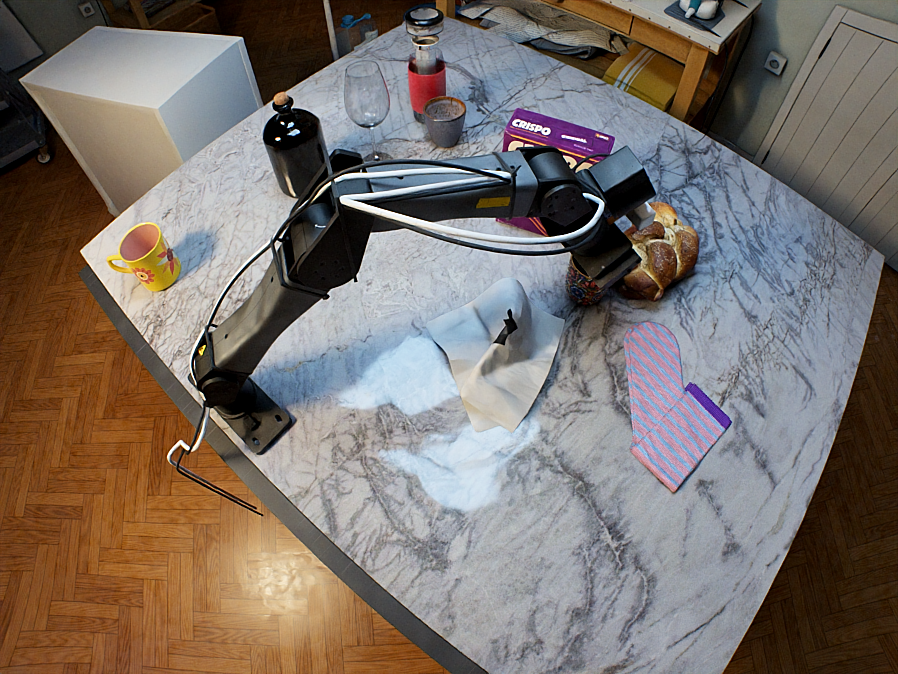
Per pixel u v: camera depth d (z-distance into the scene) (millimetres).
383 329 818
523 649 591
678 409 739
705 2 1189
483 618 613
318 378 778
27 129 2139
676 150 1030
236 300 847
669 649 580
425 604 622
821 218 949
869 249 912
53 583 1227
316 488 697
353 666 1174
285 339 810
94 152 1490
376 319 827
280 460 716
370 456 720
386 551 656
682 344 802
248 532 1343
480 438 732
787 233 923
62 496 1362
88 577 1245
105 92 1158
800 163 1828
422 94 975
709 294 849
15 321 1688
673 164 1007
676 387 761
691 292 850
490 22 1810
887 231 1703
